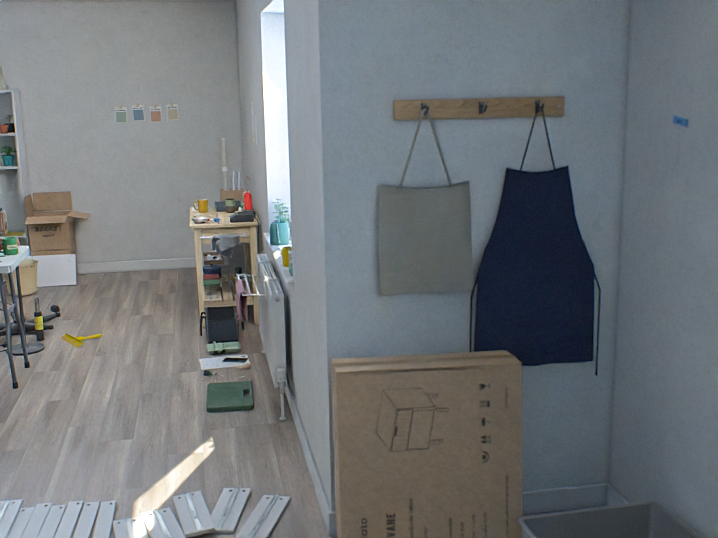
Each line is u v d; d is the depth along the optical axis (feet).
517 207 10.550
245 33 22.360
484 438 9.848
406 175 10.362
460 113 10.265
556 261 10.754
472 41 10.177
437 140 10.151
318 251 10.915
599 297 10.921
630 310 10.841
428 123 10.281
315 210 10.978
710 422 9.247
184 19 25.636
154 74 25.798
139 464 13.266
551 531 9.859
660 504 10.025
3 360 18.382
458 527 9.939
